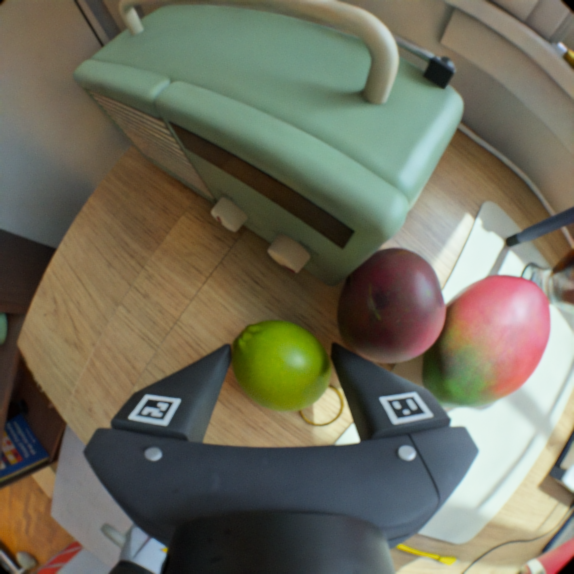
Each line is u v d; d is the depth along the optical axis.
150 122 0.114
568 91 0.080
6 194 0.342
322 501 0.052
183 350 0.209
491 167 0.218
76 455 0.253
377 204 0.073
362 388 0.111
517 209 0.210
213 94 0.083
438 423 0.082
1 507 0.805
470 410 0.183
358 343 0.150
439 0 0.115
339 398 0.197
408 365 0.194
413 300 0.120
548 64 0.078
